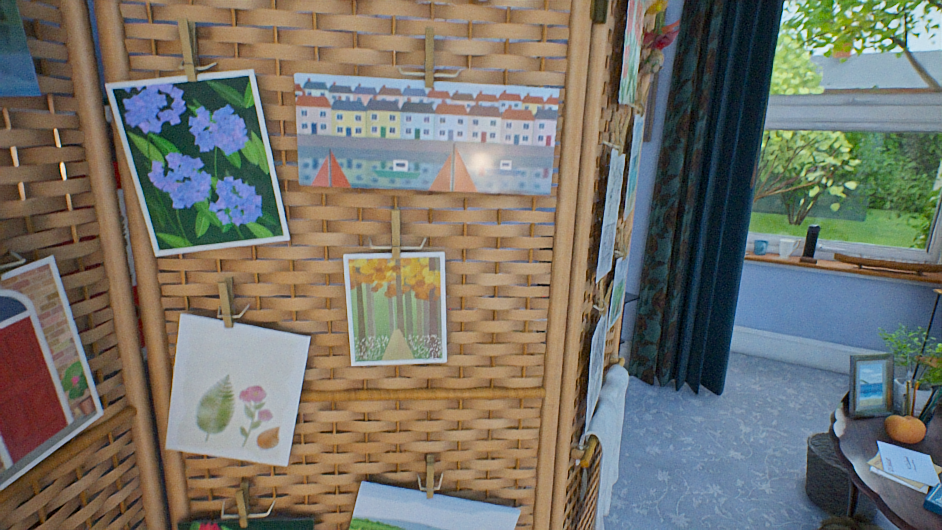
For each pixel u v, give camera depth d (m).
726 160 2.631
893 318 3.102
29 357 0.363
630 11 0.510
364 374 0.505
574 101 0.447
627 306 3.155
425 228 0.472
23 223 0.369
